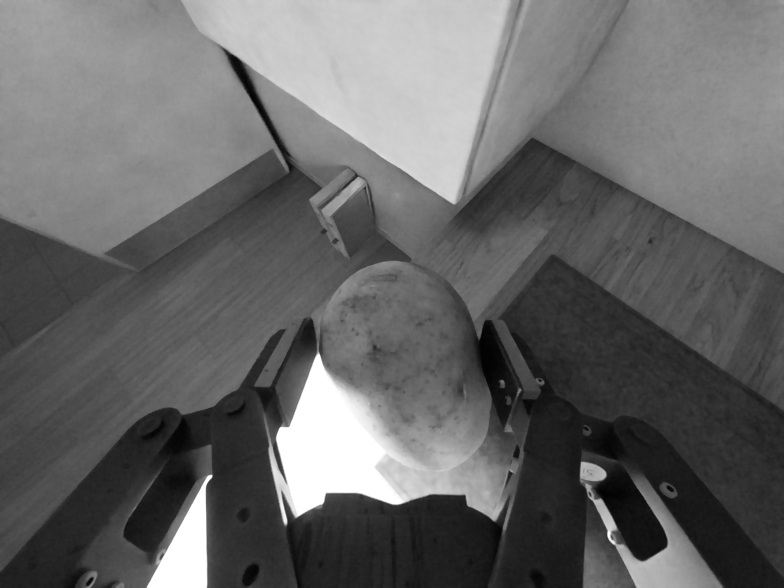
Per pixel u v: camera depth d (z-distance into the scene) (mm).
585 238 441
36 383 1259
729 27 293
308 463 337
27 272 1475
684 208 438
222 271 1444
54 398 1233
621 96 393
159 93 1025
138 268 1433
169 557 308
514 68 205
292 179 1660
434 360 92
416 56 215
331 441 345
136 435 66
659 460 63
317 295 1378
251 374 89
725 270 414
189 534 315
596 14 267
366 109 305
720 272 413
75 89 883
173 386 1237
